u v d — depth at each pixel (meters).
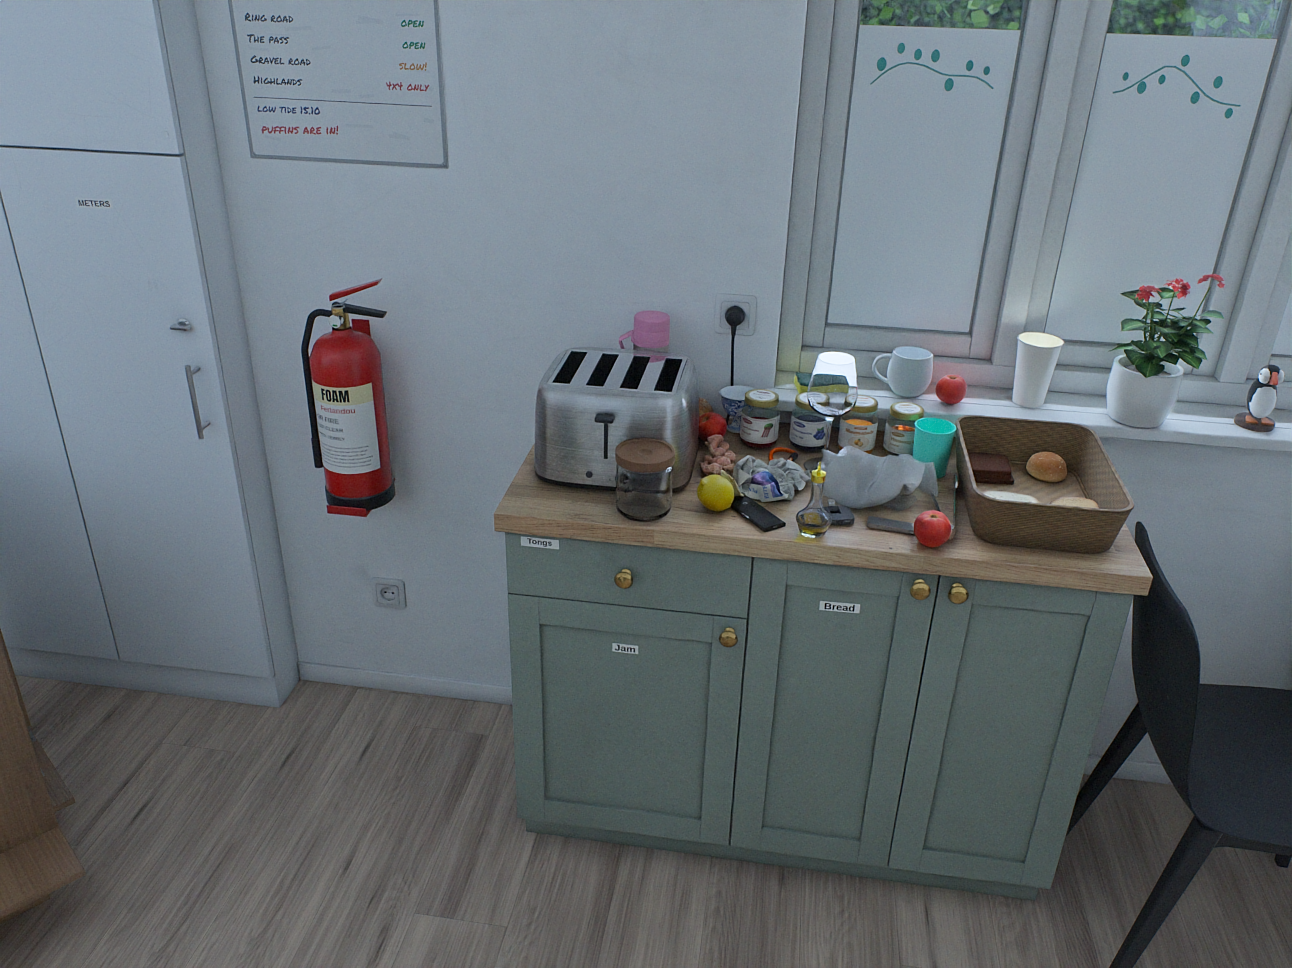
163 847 2.269
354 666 2.746
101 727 2.601
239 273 2.286
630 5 1.921
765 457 2.090
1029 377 2.116
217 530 2.437
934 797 2.041
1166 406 2.033
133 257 2.152
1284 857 2.269
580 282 2.175
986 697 1.917
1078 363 2.217
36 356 2.297
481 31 1.981
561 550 1.906
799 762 2.053
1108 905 2.186
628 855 2.277
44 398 2.344
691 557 1.870
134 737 2.572
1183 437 2.060
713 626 1.930
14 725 1.963
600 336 2.222
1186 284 1.963
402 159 2.112
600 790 2.168
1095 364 2.213
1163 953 2.085
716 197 2.054
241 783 2.443
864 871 2.227
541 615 1.979
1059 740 1.926
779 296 2.124
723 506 1.864
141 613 2.589
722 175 2.033
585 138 2.041
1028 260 2.109
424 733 2.607
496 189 2.114
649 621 1.947
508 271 2.189
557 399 1.882
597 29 1.948
